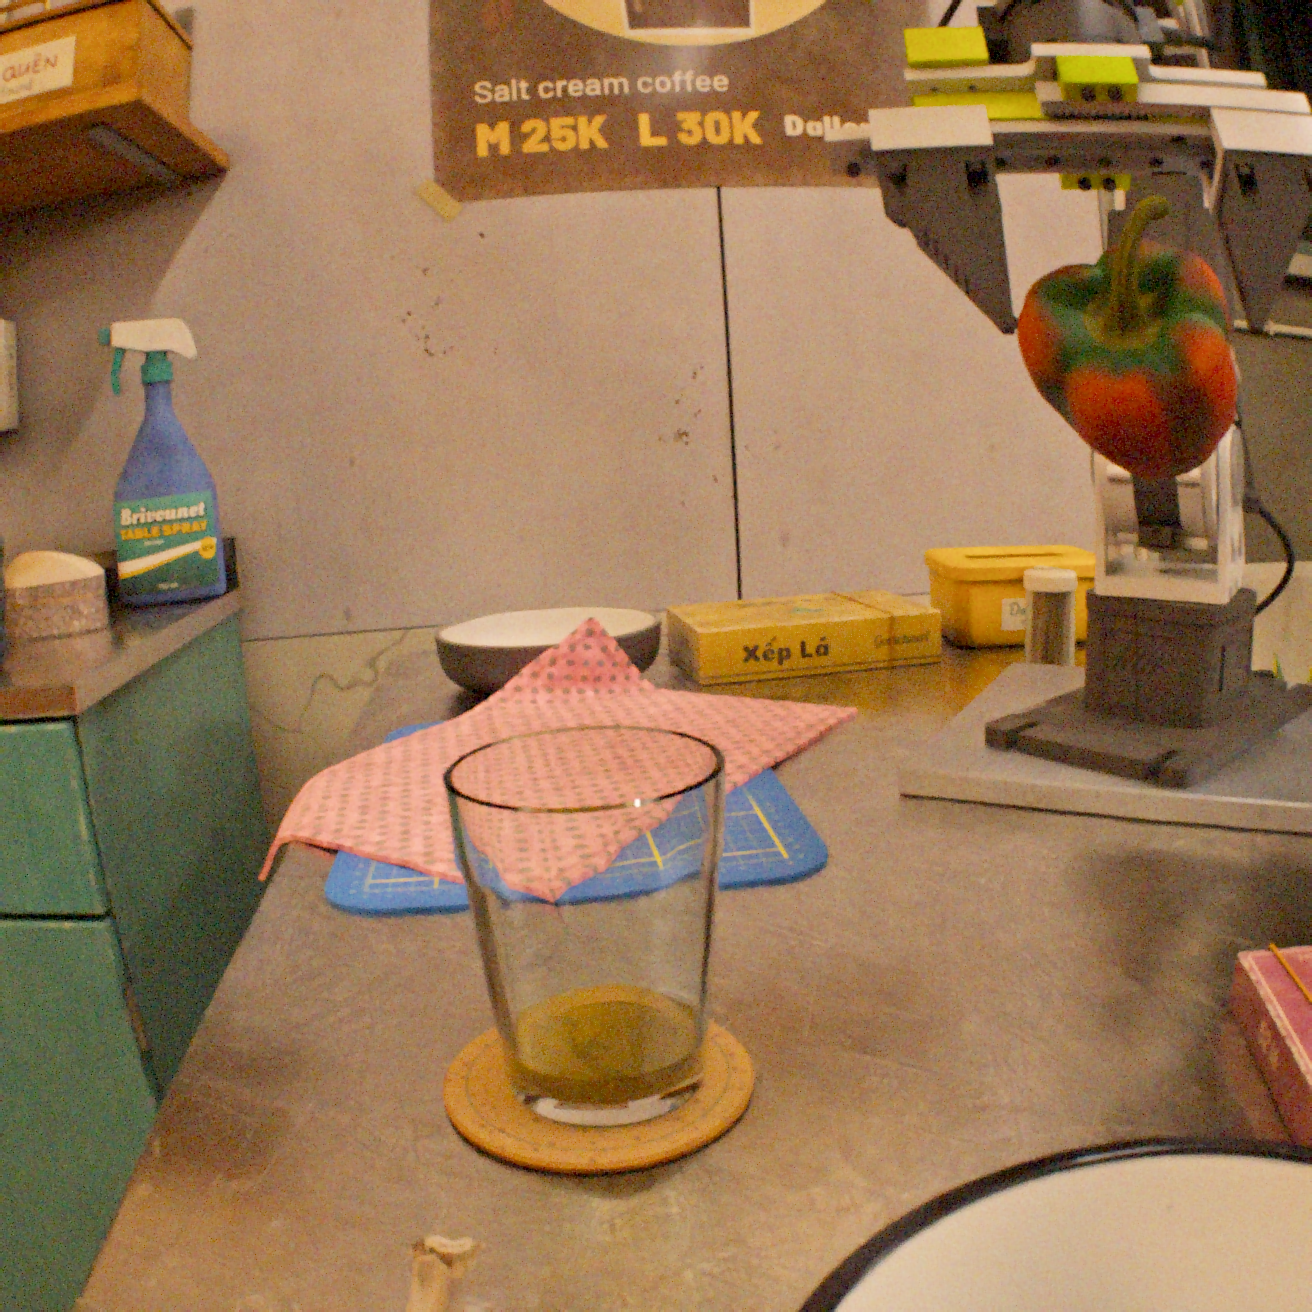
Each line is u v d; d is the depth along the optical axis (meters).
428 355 1.058
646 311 1.069
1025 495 1.142
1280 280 0.307
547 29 0.997
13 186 0.862
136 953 0.703
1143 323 0.315
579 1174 0.267
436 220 1.031
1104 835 0.469
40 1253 0.712
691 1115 0.287
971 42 0.341
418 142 1.012
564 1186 0.262
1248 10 1.854
